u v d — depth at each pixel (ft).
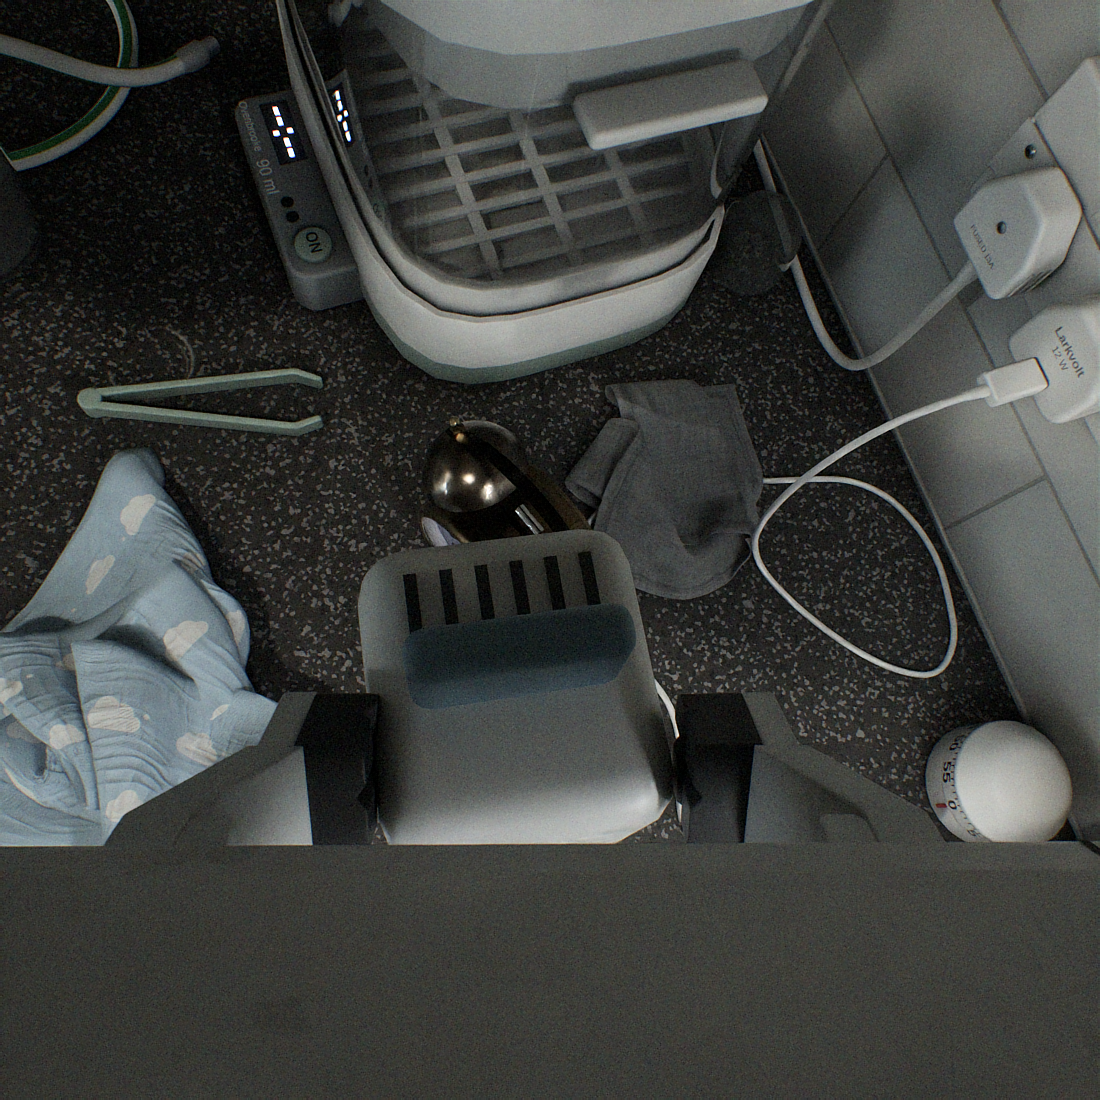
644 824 0.462
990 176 1.445
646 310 1.709
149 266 1.775
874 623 1.802
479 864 0.299
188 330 1.753
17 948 0.262
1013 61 1.377
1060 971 0.261
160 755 1.348
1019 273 1.353
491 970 0.258
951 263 1.623
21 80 1.838
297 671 1.619
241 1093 0.222
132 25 1.874
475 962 0.260
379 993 0.250
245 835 0.390
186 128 1.864
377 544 1.699
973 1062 0.233
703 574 1.746
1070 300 1.308
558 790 0.442
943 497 1.836
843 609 1.801
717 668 1.732
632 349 1.881
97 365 1.710
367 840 0.434
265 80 1.920
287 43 1.640
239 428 1.704
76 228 1.774
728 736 0.426
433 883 0.289
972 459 1.722
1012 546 1.690
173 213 1.812
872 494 1.875
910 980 0.257
